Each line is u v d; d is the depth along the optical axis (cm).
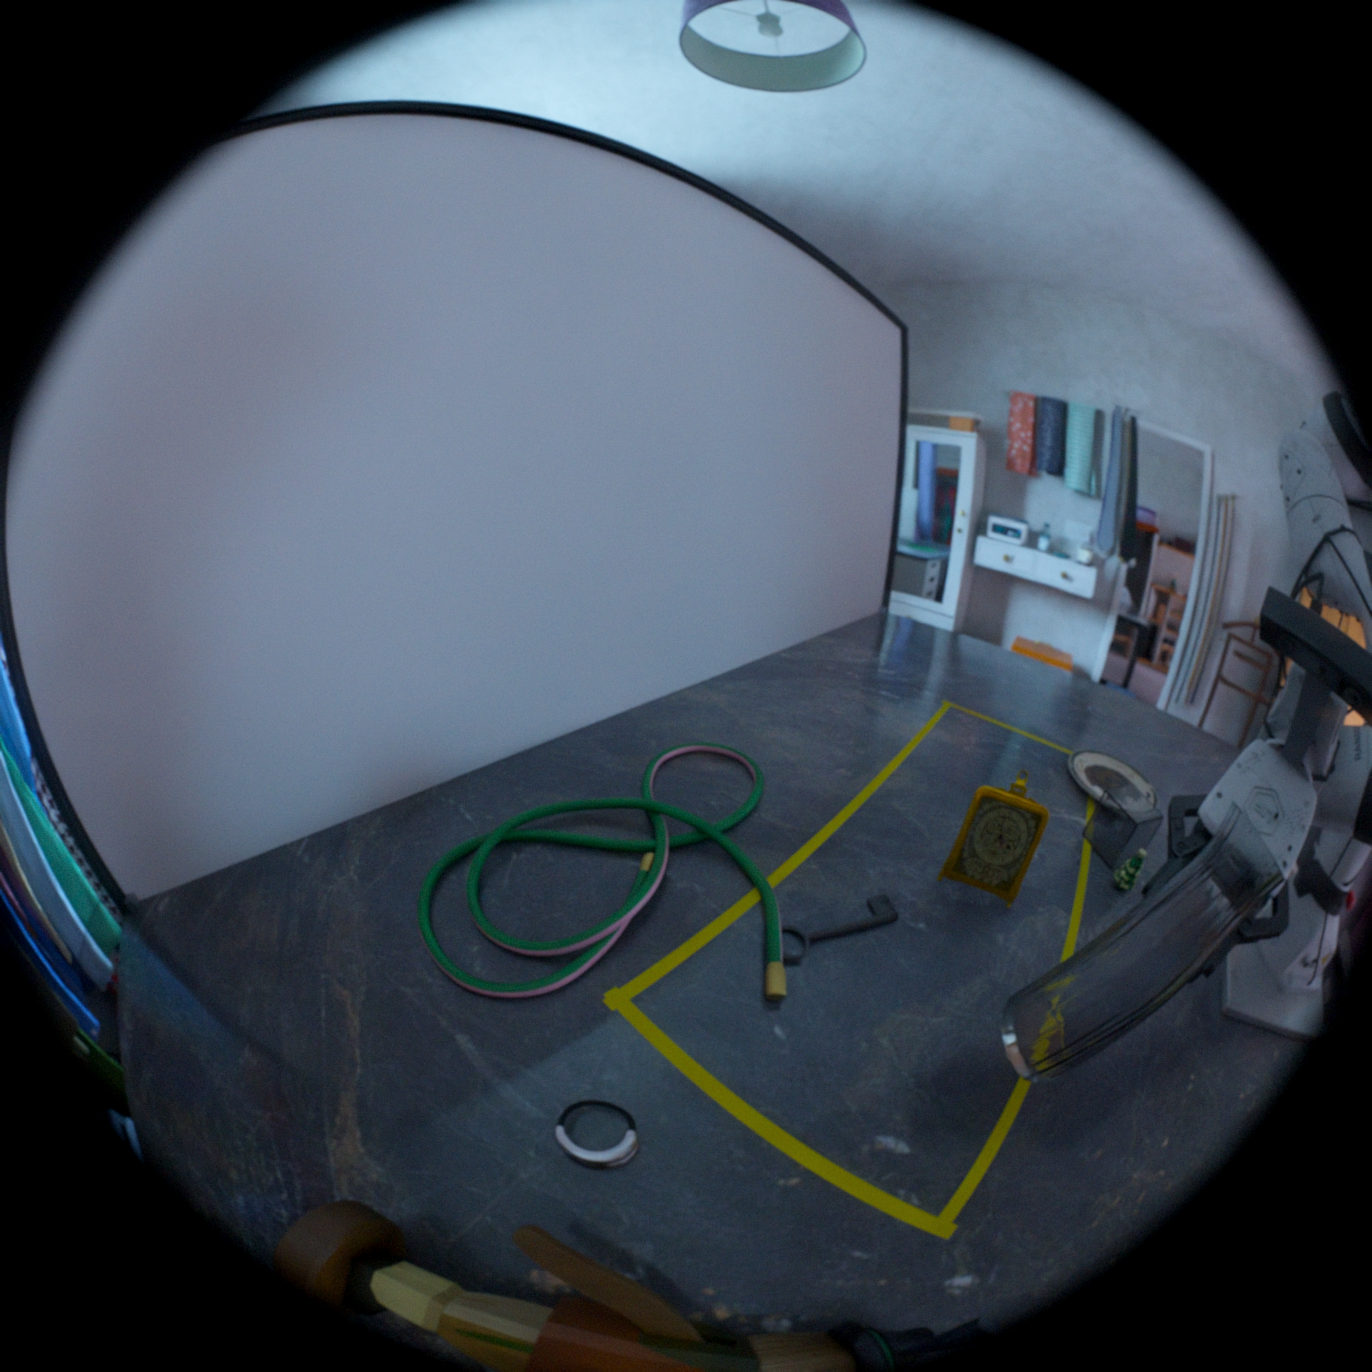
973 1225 9.6
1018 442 156.1
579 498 57.3
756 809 54.7
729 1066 26.3
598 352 50.2
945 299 152.7
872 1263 9.3
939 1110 20.1
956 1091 21.2
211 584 28.1
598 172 34.8
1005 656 108.9
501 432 46.4
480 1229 11.5
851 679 90.6
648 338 54.0
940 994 30.1
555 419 50.5
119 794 21.2
